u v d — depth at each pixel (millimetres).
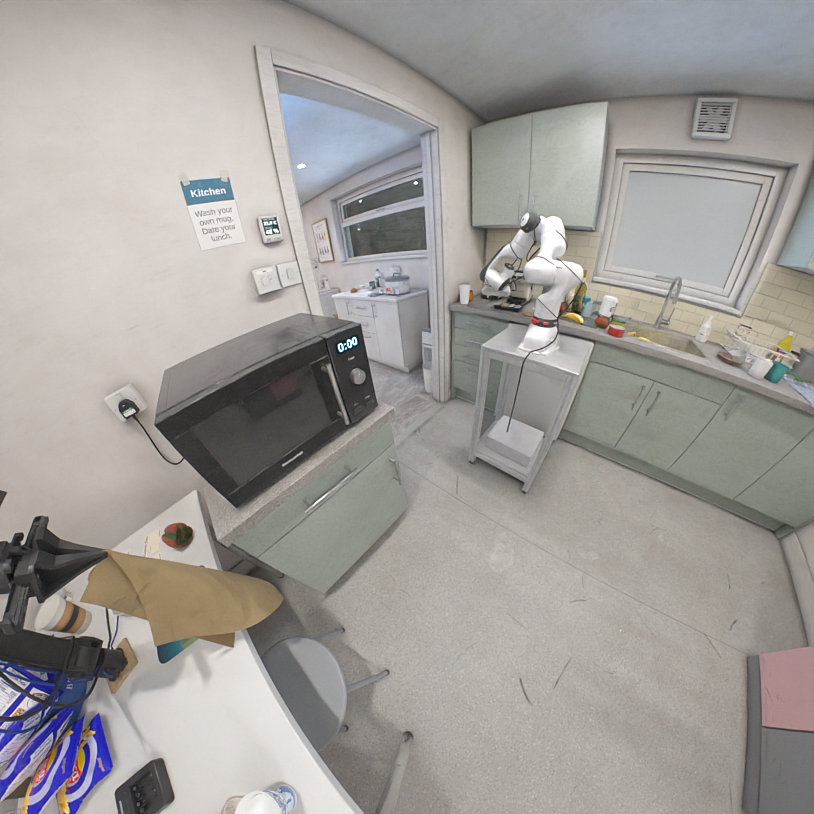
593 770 313
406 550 1128
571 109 710
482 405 1244
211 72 282
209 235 509
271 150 513
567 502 1236
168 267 460
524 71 628
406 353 2500
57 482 338
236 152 449
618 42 348
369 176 1996
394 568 1054
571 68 549
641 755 298
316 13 320
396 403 2206
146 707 180
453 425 1897
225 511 450
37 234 192
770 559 605
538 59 539
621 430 1238
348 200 2478
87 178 225
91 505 422
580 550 999
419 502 1361
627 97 627
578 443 1571
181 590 234
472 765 403
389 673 681
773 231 513
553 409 1486
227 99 350
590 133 735
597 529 1068
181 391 357
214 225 507
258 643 740
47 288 246
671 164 735
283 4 259
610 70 495
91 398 393
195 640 304
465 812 286
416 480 1494
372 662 715
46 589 94
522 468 1317
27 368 249
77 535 386
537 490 1336
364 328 2667
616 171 948
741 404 691
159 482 602
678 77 387
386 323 2364
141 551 445
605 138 745
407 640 785
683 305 1026
